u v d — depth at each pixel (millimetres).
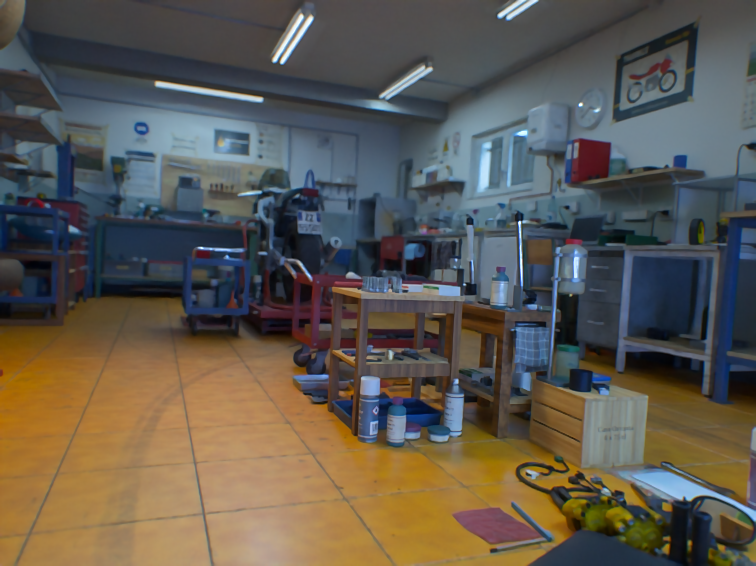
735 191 3040
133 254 7240
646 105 4138
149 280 6724
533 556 1217
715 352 2900
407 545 1232
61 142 5025
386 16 4630
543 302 4656
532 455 1861
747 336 3393
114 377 2645
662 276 3618
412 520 1350
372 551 1199
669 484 1657
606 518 1275
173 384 2565
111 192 7109
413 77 5957
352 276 3141
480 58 5454
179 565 1112
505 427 2030
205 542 1202
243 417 2110
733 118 3524
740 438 2208
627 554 1148
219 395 2412
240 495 1438
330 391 2235
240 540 1217
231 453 1730
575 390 1836
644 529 1246
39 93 4553
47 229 4779
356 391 1950
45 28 5363
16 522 1255
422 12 4522
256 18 4817
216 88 6219
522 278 2054
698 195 3435
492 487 1575
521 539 1286
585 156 4360
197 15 4833
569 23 4595
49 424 1926
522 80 5565
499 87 5938
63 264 4157
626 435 1810
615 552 1153
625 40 4355
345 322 5344
